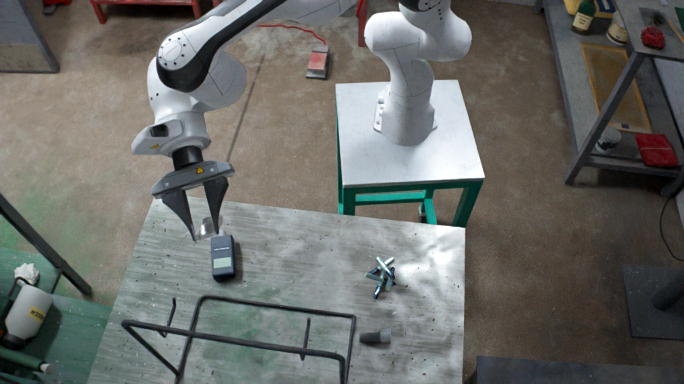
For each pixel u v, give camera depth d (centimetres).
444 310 107.1
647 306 198.9
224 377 98.8
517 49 293.9
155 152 84.5
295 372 99.6
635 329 193.2
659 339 191.4
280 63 285.6
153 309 107.1
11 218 152.3
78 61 290.8
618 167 219.6
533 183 237.5
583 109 236.0
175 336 103.6
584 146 213.8
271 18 76.5
